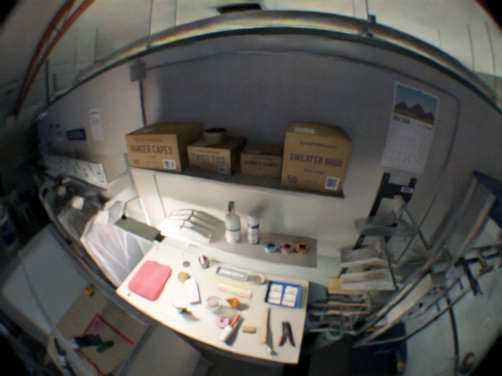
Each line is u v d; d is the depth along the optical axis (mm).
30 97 2009
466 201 484
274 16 684
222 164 718
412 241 828
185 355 645
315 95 695
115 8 895
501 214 210
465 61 803
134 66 781
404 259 924
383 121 648
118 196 1123
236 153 744
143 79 855
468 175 544
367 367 905
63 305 750
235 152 733
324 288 1243
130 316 994
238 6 1476
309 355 1059
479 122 395
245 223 1119
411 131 615
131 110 973
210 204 1126
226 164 712
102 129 1129
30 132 3236
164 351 482
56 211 1254
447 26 509
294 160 606
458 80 379
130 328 898
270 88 733
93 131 1174
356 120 689
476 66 658
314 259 897
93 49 1714
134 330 894
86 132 1216
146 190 1258
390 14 958
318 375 997
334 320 1072
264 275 1277
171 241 1472
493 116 306
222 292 1139
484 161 449
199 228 1048
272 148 759
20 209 1990
